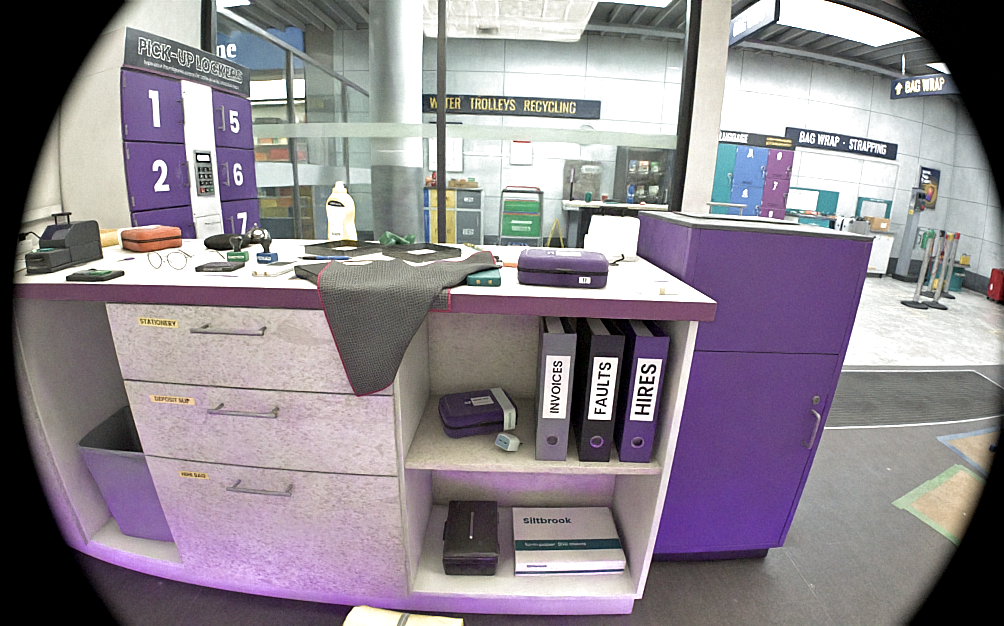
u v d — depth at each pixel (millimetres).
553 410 942
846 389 2553
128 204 1480
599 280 874
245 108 2174
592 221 1264
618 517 1298
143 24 1745
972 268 6203
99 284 797
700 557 1319
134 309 818
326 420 894
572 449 1029
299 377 864
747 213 6165
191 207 1828
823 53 5411
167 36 1946
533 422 1139
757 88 6207
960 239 6456
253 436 907
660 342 895
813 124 6352
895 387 2583
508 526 1307
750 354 1073
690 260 1000
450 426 1037
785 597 1169
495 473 1347
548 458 980
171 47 1563
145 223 1558
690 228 986
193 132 1790
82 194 1458
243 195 2235
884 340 3506
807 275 1011
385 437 906
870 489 1630
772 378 1094
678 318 826
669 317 825
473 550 1111
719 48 2269
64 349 1025
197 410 888
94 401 1136
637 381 923
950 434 2001
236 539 1000
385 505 961
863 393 2497
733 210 6153
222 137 2006
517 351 1223
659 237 1190
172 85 1614
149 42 1429
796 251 993
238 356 850
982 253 5956
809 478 1719
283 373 861
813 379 1096
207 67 1822
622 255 1206
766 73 6136
